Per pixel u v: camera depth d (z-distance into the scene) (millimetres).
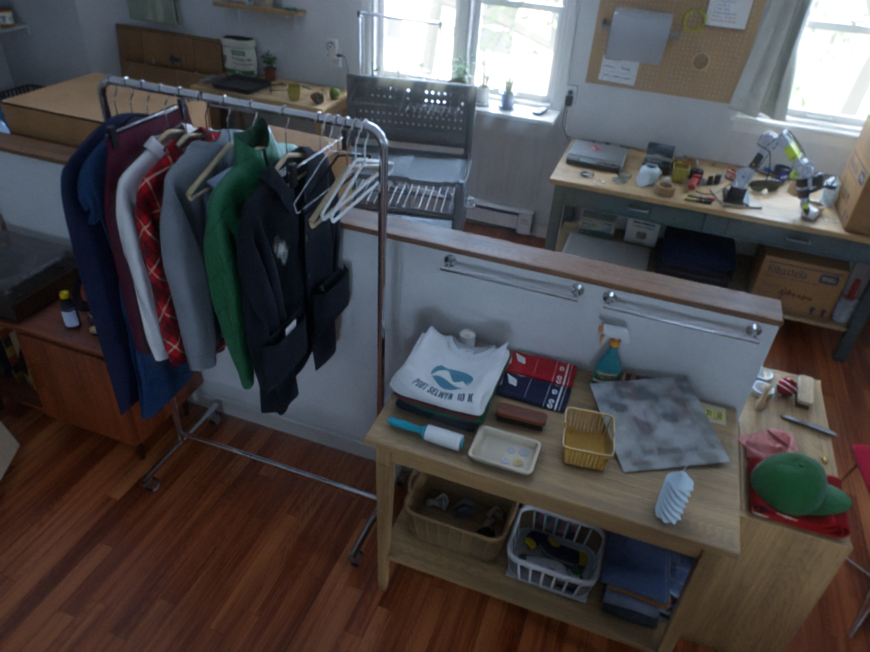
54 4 4576
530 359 2203
